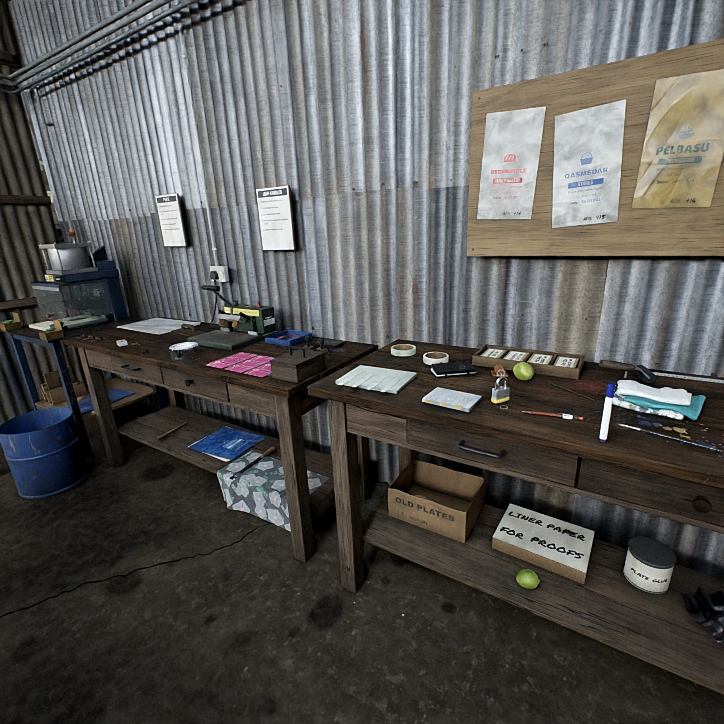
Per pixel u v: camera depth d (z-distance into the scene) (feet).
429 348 5.496
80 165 9.621
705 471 2.638
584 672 4.165
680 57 3.646
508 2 4.378
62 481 7.471
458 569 4.577
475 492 5.552
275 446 7.359
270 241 6.922
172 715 3.953
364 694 4.057
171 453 7.327
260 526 6.437
